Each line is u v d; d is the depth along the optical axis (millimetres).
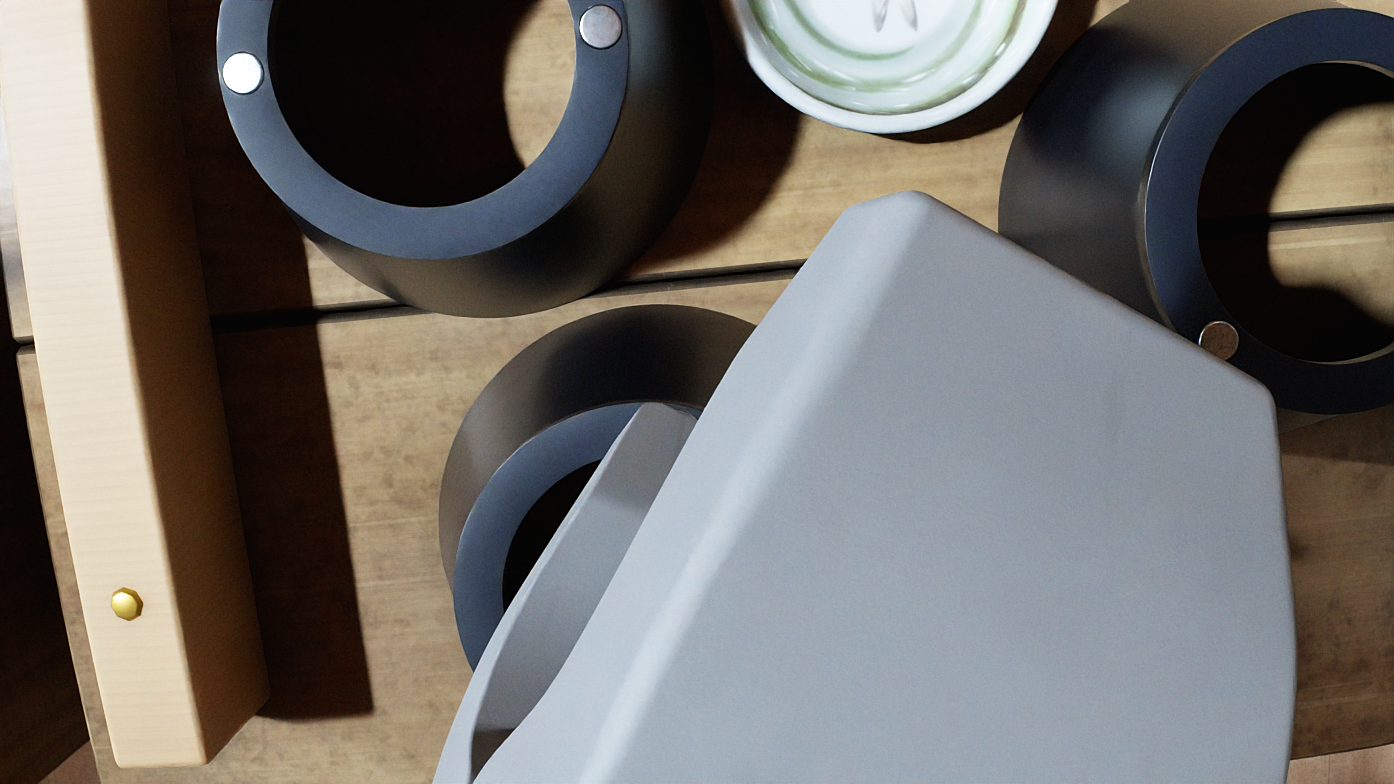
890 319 125
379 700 367
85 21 289
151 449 306
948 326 128
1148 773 125
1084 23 334
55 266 298
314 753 370
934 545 119
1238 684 130
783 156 341
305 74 339
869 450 119
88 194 295
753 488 114
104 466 305
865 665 115
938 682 118
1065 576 124
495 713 170
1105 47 319
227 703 333
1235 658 131
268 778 371
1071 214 308
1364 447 351
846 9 326
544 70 338
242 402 354
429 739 368
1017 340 132
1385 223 342
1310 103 337
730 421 128
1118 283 295
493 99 339
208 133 342
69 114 292
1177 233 278
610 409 286
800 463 116
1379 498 354
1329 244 343
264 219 345
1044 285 137
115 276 298
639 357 313
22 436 441
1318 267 344
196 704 316
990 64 319
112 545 309
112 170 297
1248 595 134
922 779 117
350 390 353
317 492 357
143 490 306
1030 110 335
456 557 292
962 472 123
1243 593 133
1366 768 1232
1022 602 122
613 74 274
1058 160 315
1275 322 346
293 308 349
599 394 297
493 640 188
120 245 299
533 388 319
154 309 313
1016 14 319
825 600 114
